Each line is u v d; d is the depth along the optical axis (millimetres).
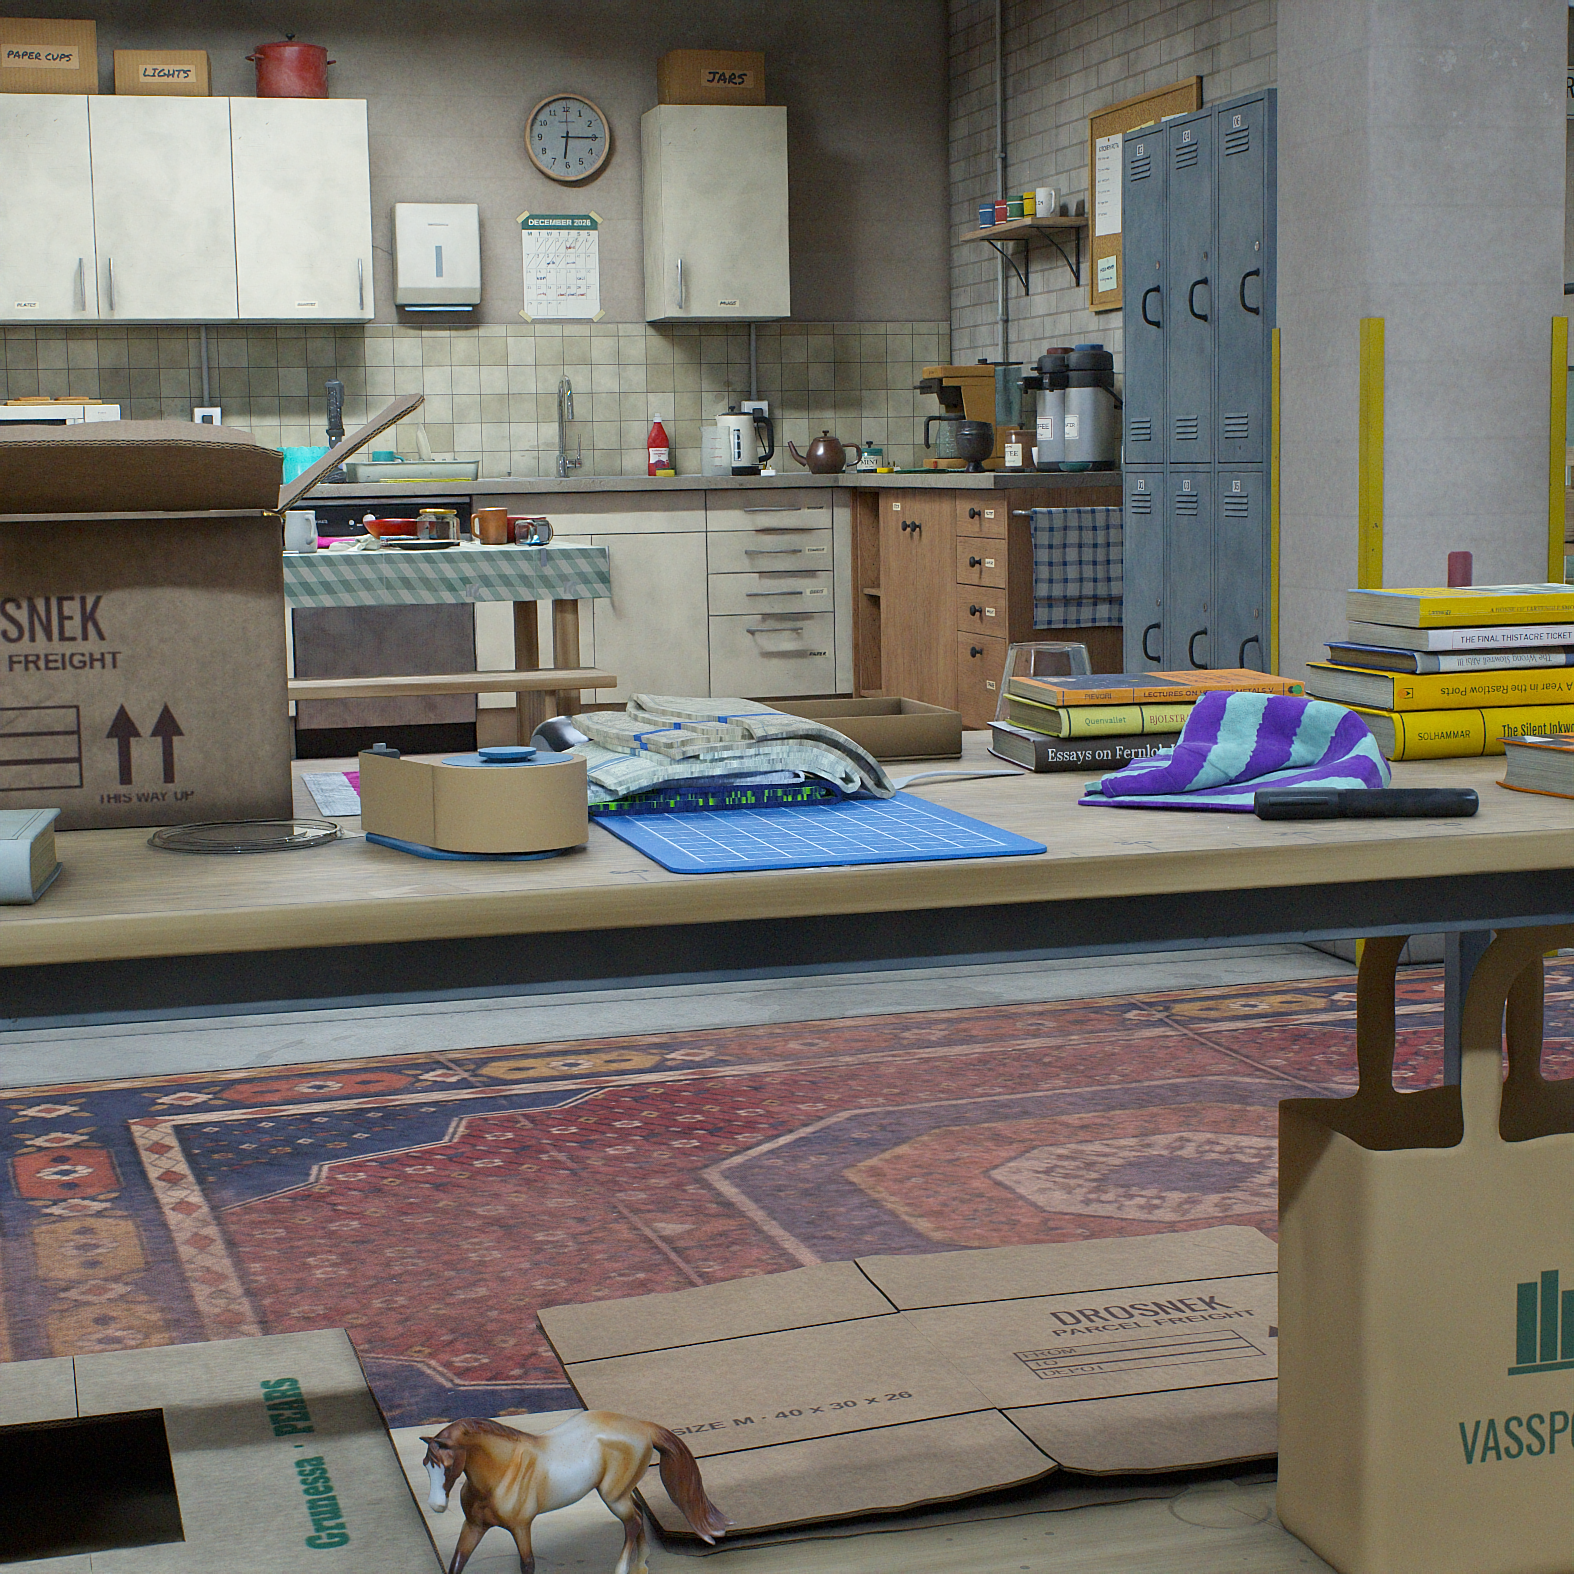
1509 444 5032
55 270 8873
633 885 1464
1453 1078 2341
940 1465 1977
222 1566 1629
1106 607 7874
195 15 9217
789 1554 1871
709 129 9380
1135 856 1538
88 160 8862
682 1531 1876
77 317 8906
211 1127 4006
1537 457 5050
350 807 1801
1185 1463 1963
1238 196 6511
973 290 9765
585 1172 3714
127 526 1702
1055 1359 2193
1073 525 7800
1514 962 1752
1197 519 6835
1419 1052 4358
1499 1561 1795
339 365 9460
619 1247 3357
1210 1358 2189
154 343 9291
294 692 6434
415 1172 3731
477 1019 4769
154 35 9190
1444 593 2017
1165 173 6925
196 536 1713
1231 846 1561
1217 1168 3676
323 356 9442
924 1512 1938
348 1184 3676
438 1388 2856
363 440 1738
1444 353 4977
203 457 1617
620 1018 4755
